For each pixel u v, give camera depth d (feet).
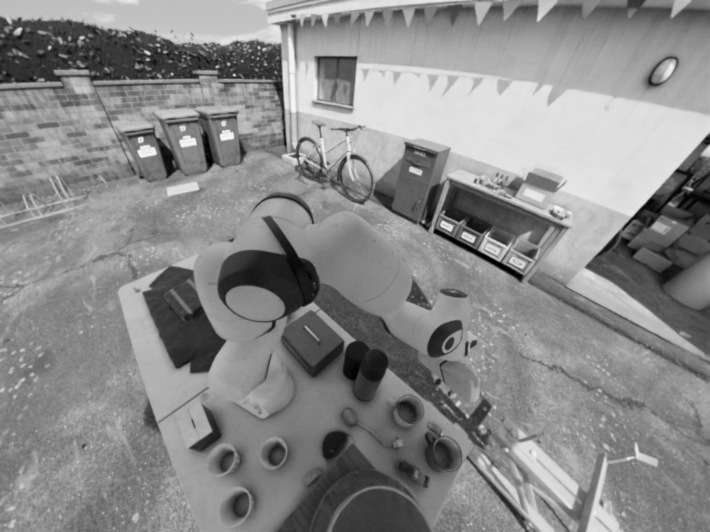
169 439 1.944
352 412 2.211
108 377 4.228
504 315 6.586
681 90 4.299
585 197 6.499
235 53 13.932
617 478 3.555
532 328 6.269
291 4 9.884
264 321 0.897
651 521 3.070
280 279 0.781
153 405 2.141
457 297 1.637
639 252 9.790
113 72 10.231
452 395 1.915
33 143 8.637
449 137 8.717
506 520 3.145
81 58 9.197
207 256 1.033
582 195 6.534
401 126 9.910
